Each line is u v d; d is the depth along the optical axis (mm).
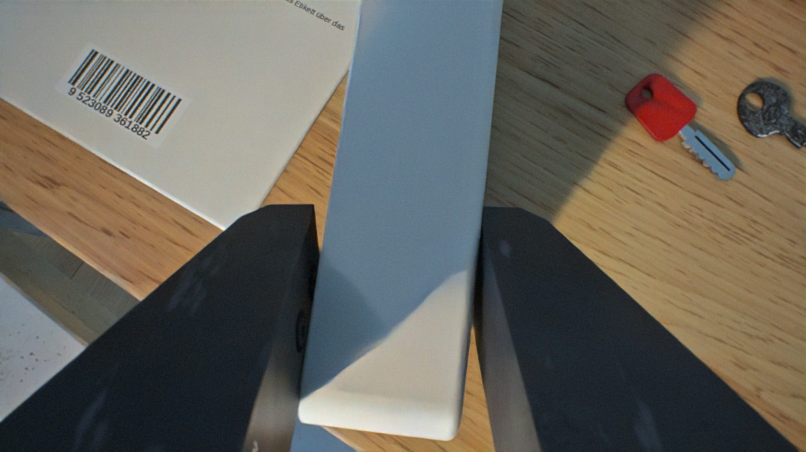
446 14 100
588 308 75
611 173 175
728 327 166
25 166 172
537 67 182
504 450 73
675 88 178
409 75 97
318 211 171
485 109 96
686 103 177
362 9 100
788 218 173
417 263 91
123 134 175
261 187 172
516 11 186
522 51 183
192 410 58
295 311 82
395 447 158
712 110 180
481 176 94
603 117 179
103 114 176
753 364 164
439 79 97
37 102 176
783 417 161
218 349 66
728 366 164
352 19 184
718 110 180
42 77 178
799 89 182
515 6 186
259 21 183
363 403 87
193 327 69
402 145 95
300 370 87
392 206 93
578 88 180
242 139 175
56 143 174
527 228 94
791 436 160
